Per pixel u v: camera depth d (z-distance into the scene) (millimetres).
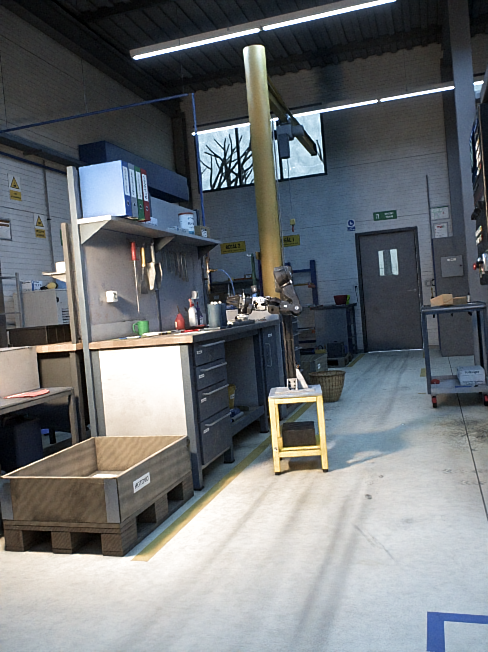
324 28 9229
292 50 10019
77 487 2599
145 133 10328
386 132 10488
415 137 10350
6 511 2714
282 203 11100
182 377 3396
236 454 4159
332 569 2266
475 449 3770
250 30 6251
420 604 1959
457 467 3423
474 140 2894
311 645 1778
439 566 2217
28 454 3406
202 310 5350
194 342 3363
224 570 2337
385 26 9416
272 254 6314
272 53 10072
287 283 3500
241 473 3675
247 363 4792
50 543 2778
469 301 5386
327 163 10817
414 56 10289
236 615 1988
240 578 2256
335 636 1815
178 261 4854
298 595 2088
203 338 3498
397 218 10506
